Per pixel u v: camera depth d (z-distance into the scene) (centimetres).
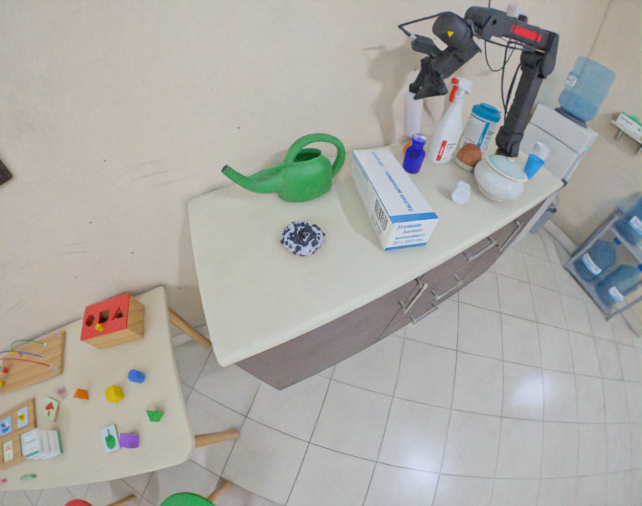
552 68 35.7
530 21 50.0
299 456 78.7
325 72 47.9
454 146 64.6
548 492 54.1
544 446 68.9
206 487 67.3
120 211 48.4
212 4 27.8
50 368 47.5
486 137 65.5
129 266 61.0
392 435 83.4
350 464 76.6
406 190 45.8
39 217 35.7
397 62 52.1
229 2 28.8
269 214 52.3
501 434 77.4
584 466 55.8
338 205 54.2
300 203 54.6
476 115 62.8
